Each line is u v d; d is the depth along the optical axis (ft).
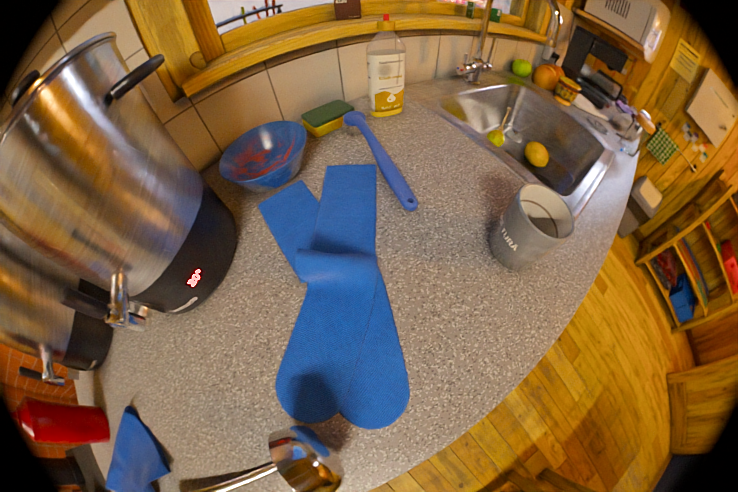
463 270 0.891
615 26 0.926
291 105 1.330
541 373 2.993
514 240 0.735
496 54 1.774
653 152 2.497
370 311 0.818
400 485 2.317
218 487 0.432
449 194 1.074
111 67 0.206
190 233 0.669
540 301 0.804
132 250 0.455
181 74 0.734
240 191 1.153
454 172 1.144
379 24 0.859
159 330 0.787
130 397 0.596
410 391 0.691
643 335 2.812
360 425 0.632
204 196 0.755
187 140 1.051
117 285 0.421
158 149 0.481
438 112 1.417
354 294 0.846
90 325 0.588
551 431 2.422
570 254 0.892
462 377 0.700
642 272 3.570
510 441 2.494
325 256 0.800
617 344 2.912
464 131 1.306
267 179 0.943
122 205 0.383
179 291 0.695
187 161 0.677
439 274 0.888
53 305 0.354
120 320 0.381
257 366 0.739
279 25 0.979
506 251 0.803
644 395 2.071
